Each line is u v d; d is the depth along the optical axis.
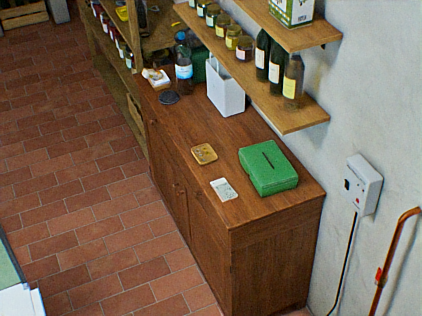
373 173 1.845
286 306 2.784
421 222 1.722
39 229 3.326
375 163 1.859
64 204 3.471
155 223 3.333
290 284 2.654
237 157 2.422
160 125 2.750
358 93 1.823
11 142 3.932
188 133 2.553
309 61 2.055
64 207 3.452
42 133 3.996
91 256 3.164
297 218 2.310
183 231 3.060
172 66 2.970
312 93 2.113
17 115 4.162
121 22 3.170
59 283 3.034
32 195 3.538
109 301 2.941
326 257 2.462
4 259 2.081
